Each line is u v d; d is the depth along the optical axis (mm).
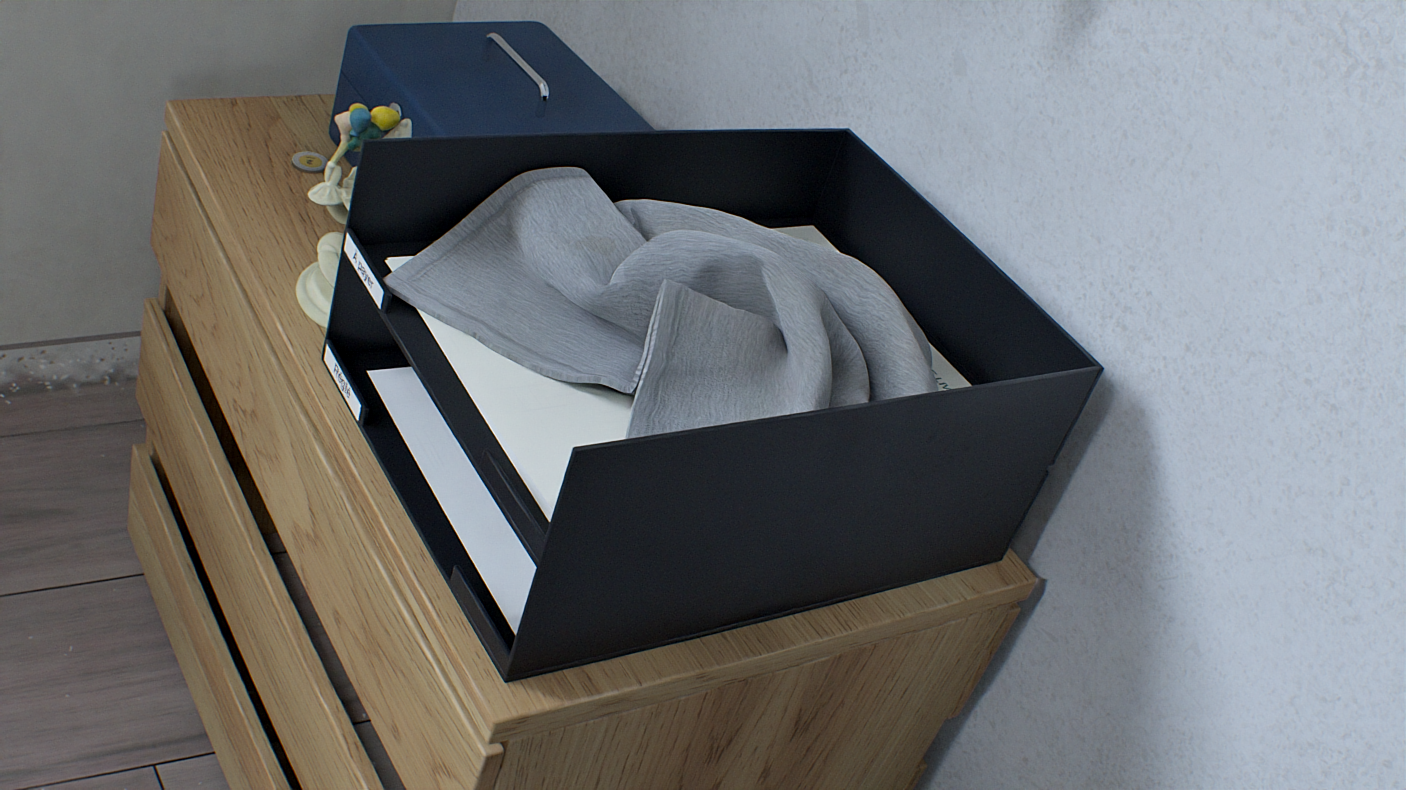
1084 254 858
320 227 960
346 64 1015
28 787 1042
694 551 712
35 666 1134
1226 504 791
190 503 1073
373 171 787
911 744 943
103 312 1472
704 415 758
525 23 1090
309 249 937
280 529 902
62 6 1243
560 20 1309
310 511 852
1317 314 731
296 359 847
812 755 876
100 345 1472
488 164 826
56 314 1441
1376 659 717
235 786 1075
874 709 879
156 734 1124
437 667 730
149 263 1467
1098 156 841
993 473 816
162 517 1158
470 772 709
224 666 1060
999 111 900
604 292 773
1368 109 692
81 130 1331
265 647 959
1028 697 929
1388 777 713
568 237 804
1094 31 832
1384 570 710
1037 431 813
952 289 896
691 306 782
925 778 1016
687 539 703
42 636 1160
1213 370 790
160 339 1098
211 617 1093
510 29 1074
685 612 742
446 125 931
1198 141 782
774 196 962
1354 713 729
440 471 802
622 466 644
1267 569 771
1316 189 723
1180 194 796
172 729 1133
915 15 950
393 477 787
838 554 783
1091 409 866
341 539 815
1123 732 865
